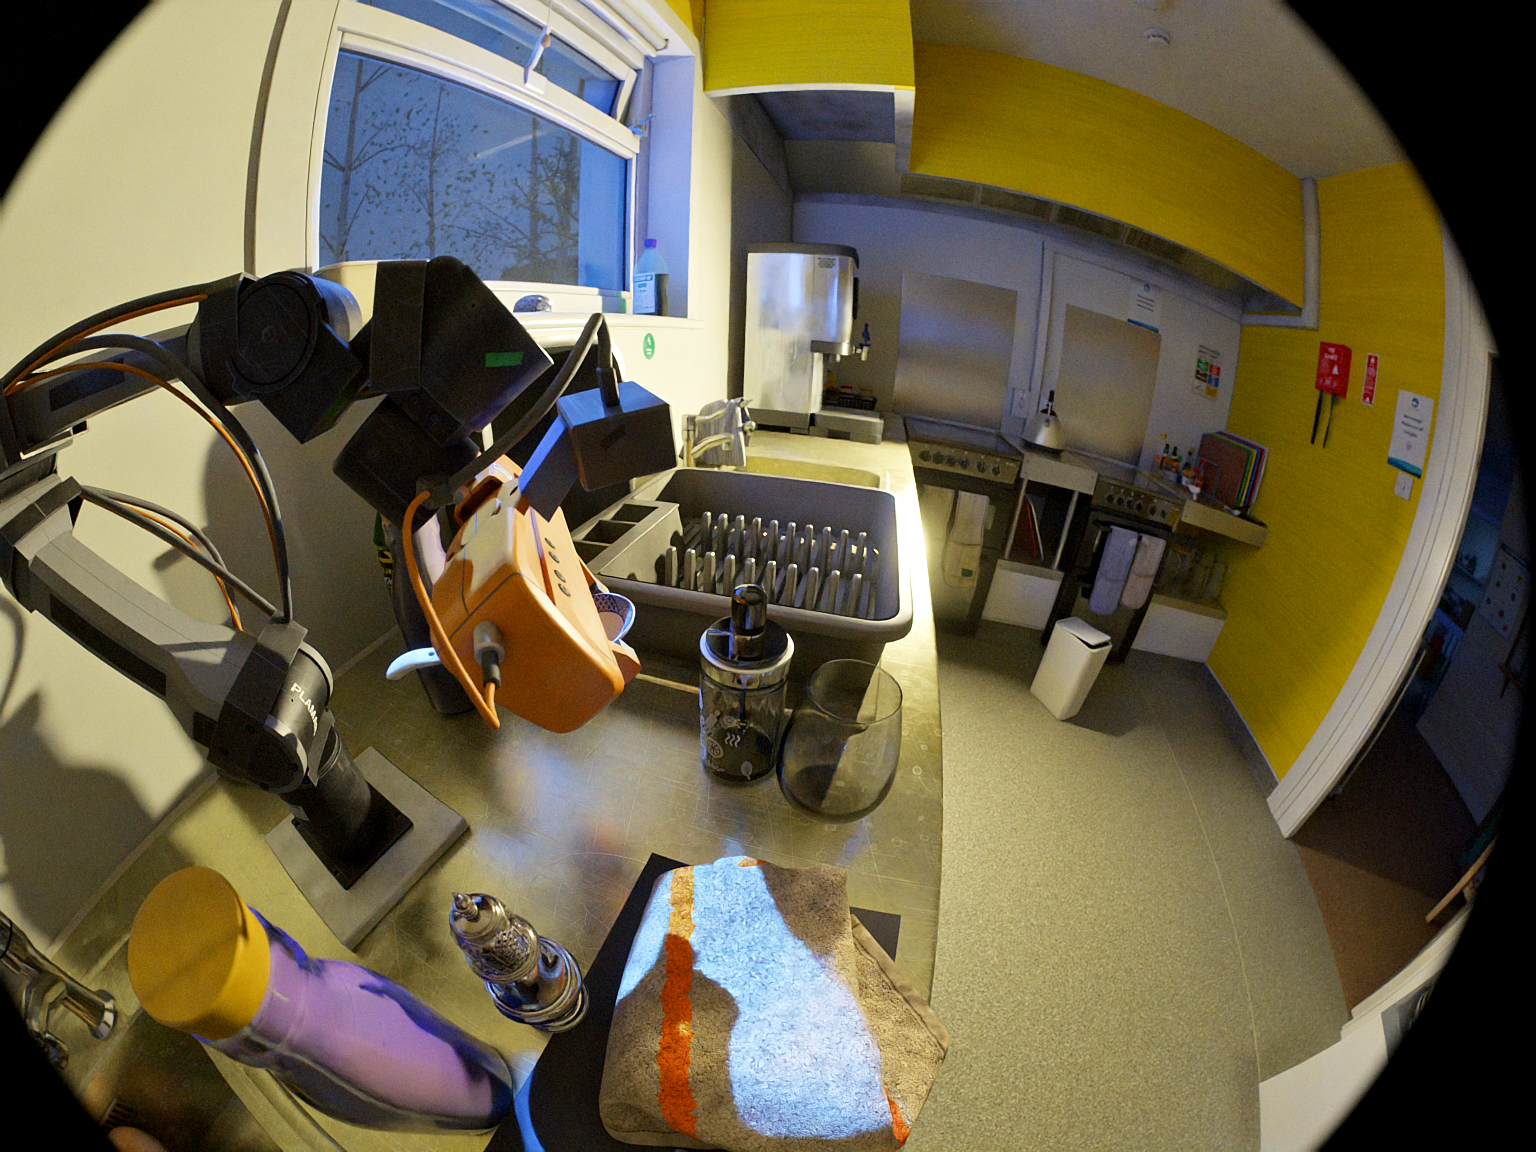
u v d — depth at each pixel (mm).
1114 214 1090
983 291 1885
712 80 855
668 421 210
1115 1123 372
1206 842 981
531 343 174
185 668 157
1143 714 1600
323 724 245
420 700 429
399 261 138
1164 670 1841
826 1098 132
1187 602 1666
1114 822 1167
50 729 110
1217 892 805
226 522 293
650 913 247
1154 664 1864
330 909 214
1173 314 1497
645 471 219
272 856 241
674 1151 125
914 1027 189
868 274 2051
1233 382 1472
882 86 755
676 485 823
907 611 419
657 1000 189
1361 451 637
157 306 81
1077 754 1461
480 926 143
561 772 370
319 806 222
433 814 303
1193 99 541
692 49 747
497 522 192
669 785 366
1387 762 787
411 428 173
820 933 238
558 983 180
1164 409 1750
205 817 244
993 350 2008
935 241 1851
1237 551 1542
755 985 200
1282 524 1186
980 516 1817
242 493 305
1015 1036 675
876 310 2129
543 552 230
